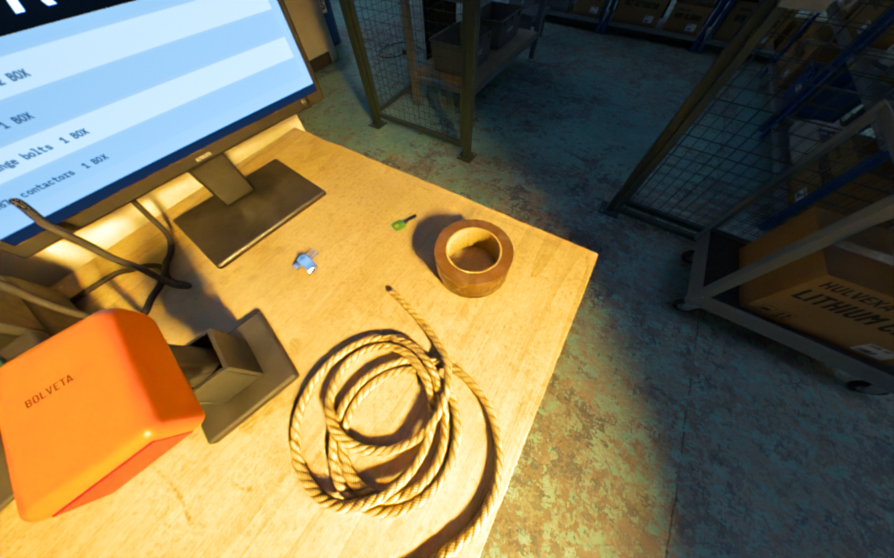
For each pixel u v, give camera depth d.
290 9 2.212
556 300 0.365
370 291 0.376
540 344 0.334
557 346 0.332
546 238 0.420
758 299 0.999
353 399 0.295
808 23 2.114
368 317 0.356
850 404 1.057
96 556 0.241
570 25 3.176
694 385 1.103
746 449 0.987
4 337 0.279
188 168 0.348
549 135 2.018
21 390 0.150
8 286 0.253
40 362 0.157
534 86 2.412
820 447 0.986
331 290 0.378
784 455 0.975
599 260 1.428
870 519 0.880
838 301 0.853
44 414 0.146
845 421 1.027
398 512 0.246
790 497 0.914
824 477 0.940
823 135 1.571
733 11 2.443
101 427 0.145
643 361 1.156
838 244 0.862
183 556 0.241
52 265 0.395
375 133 2.066
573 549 0.859
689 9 2.573
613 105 2.228
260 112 0.377
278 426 0.293
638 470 0.961
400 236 0.427
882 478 0.935
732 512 0.897
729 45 0.867
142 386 0.160
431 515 0.253
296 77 0.388
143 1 0.250
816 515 0.888
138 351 0.174
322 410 0.300
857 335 0.908
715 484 0.936
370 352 0.332
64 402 0.149
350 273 0.392
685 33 2.708
